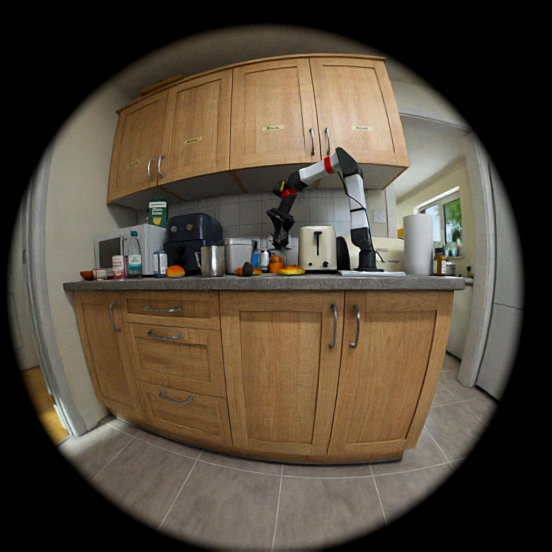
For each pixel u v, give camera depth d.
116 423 0.898
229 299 0.634
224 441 0.723
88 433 0.757
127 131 0.912
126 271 0.754
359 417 0.617
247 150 0.816
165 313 0.696
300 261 0.758
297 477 0.673
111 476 0.556
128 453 0.712
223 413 0.701
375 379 0.591
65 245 0.759
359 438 0.627
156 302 0.697
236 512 0.511
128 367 0.766
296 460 0.751
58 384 0.667
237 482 0.652
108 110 0.833
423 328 0.542
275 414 0.670
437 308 0.519
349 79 0.674
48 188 0.608
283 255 1.152
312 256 0.729
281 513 0.508
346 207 1.053
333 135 0.734
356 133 0.720
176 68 0.818
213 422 0.727
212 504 0.537
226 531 0.431
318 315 0.599
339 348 0.592
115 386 0.820
